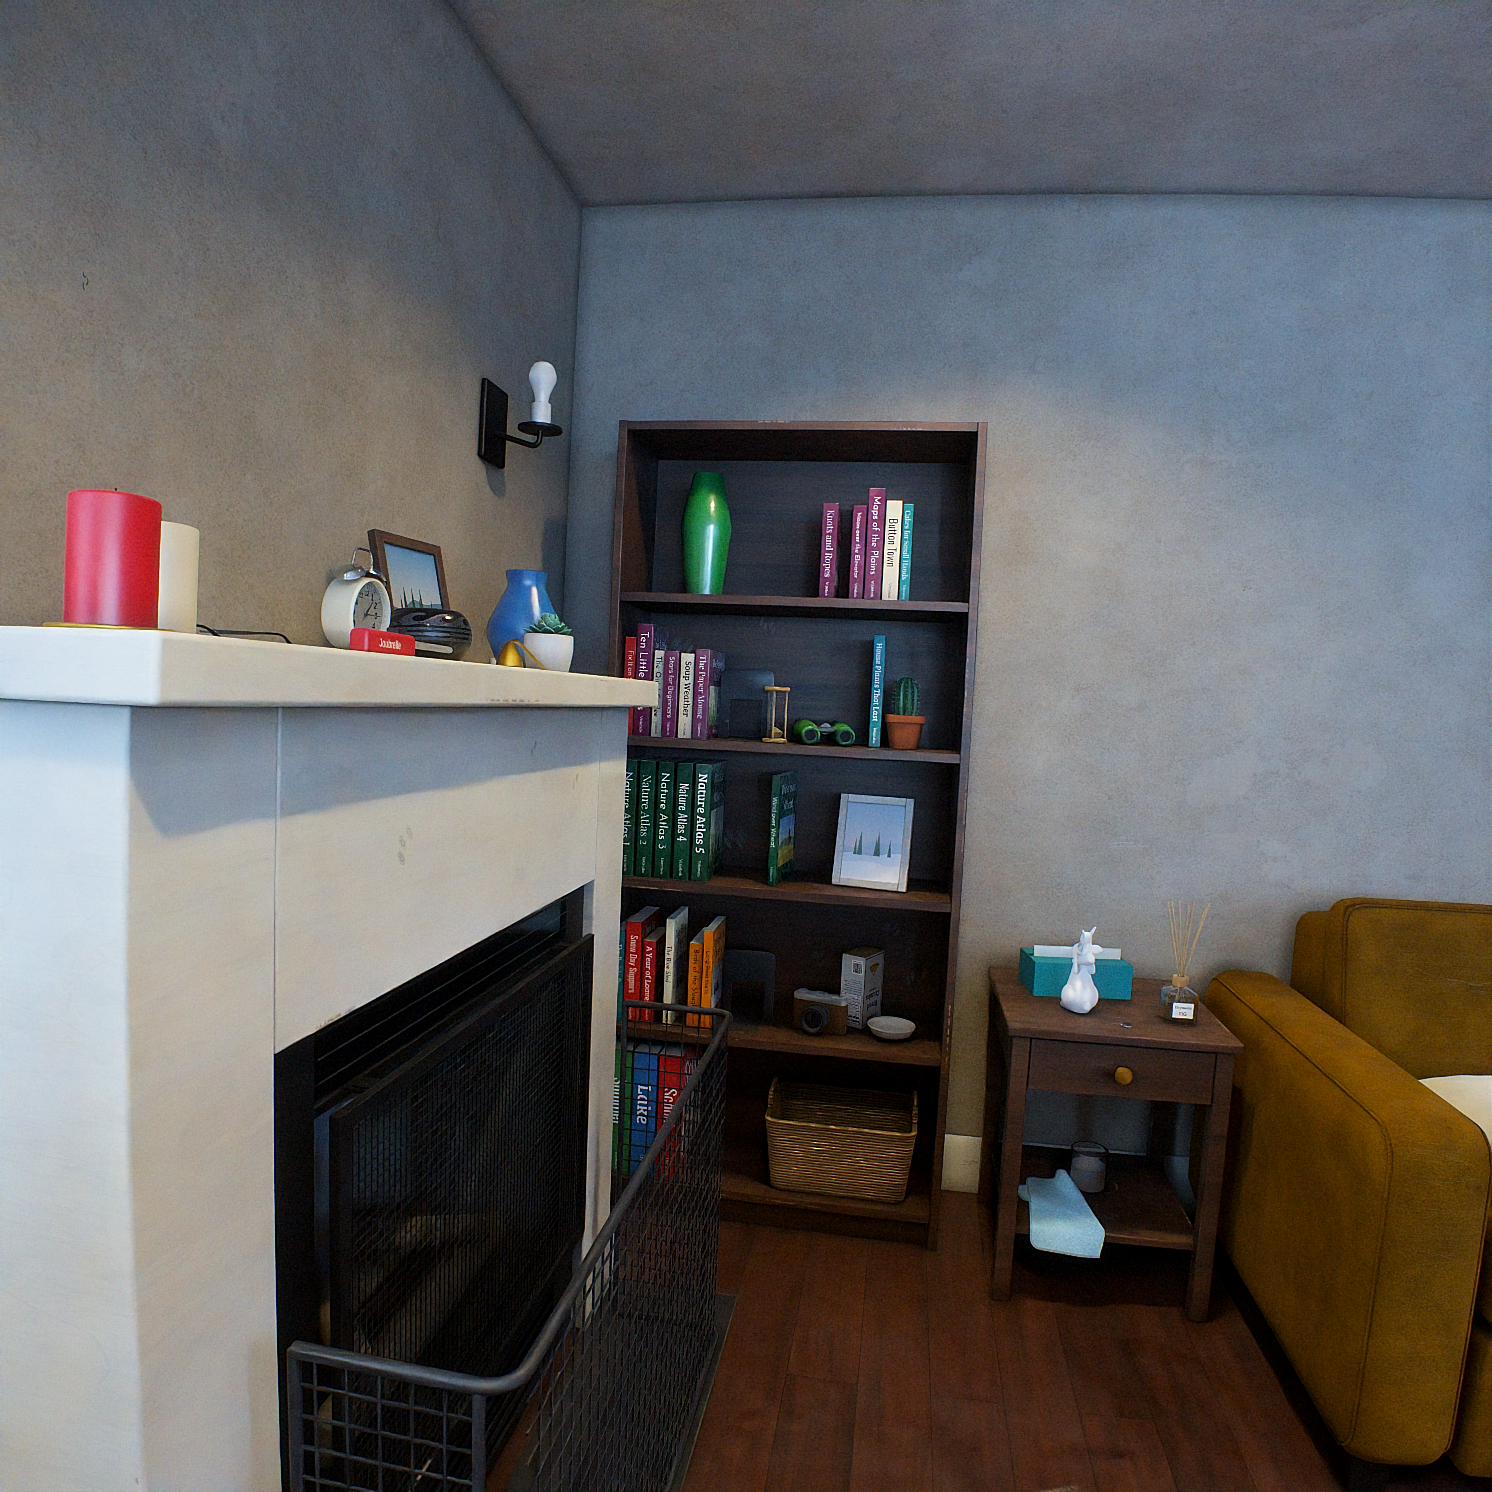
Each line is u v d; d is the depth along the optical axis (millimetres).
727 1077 2423
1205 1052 1822
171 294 1092
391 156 1530
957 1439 1515
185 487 1142
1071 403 2247
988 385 2275
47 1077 669
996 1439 1517
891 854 2166
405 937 1049
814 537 2334
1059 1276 1993
